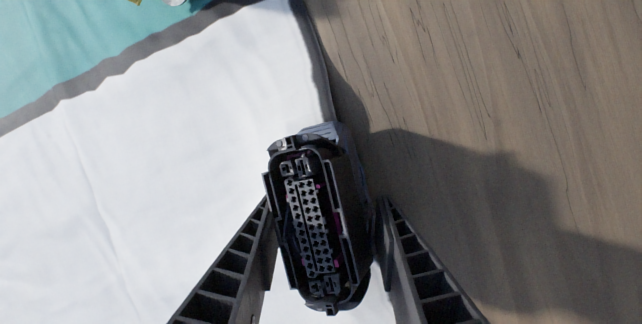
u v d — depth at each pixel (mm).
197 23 191
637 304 143
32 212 267
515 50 146
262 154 186
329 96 169
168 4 188
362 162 175
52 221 261
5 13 248
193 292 103
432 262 117
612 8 133
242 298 101
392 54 163
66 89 235
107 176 235
